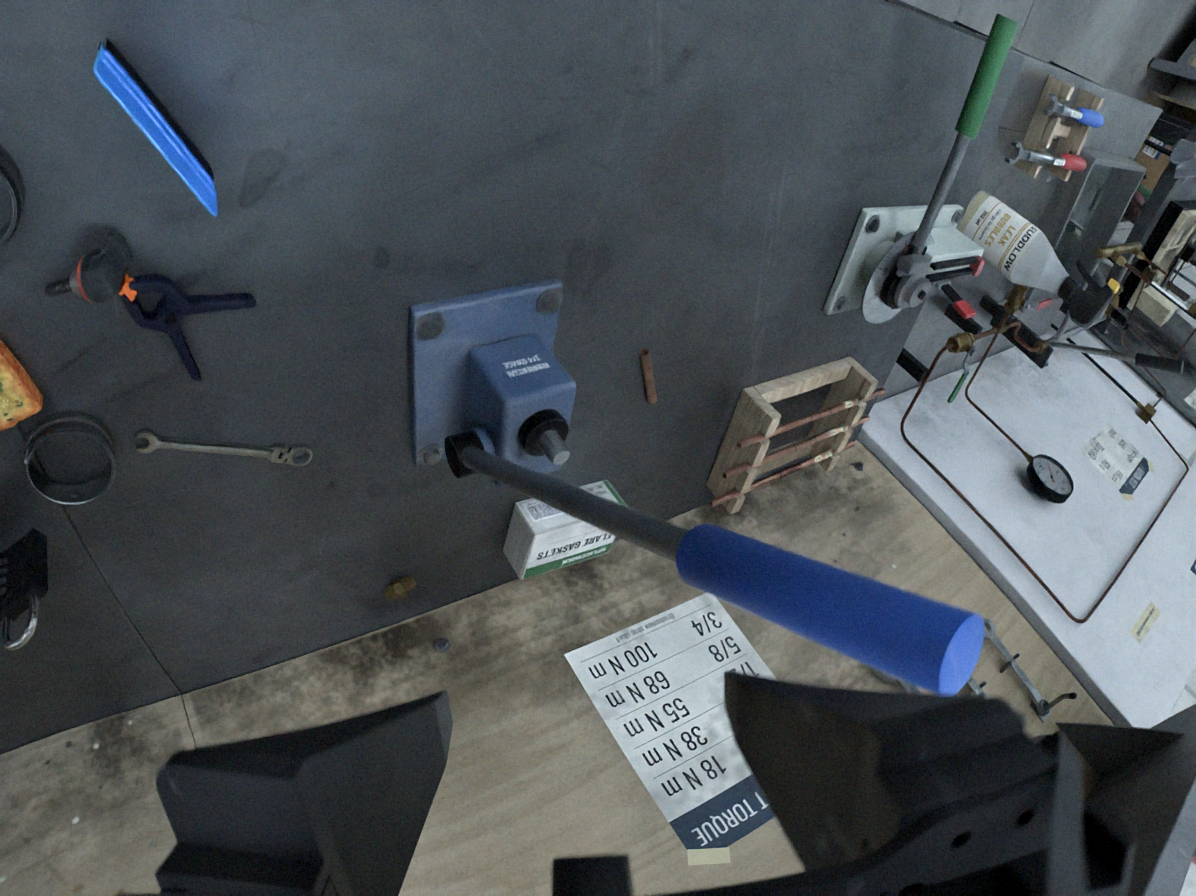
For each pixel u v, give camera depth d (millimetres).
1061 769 82
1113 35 2394
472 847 586
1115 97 984
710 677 772
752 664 793
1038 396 1353
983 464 1136
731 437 860
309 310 444
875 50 549
